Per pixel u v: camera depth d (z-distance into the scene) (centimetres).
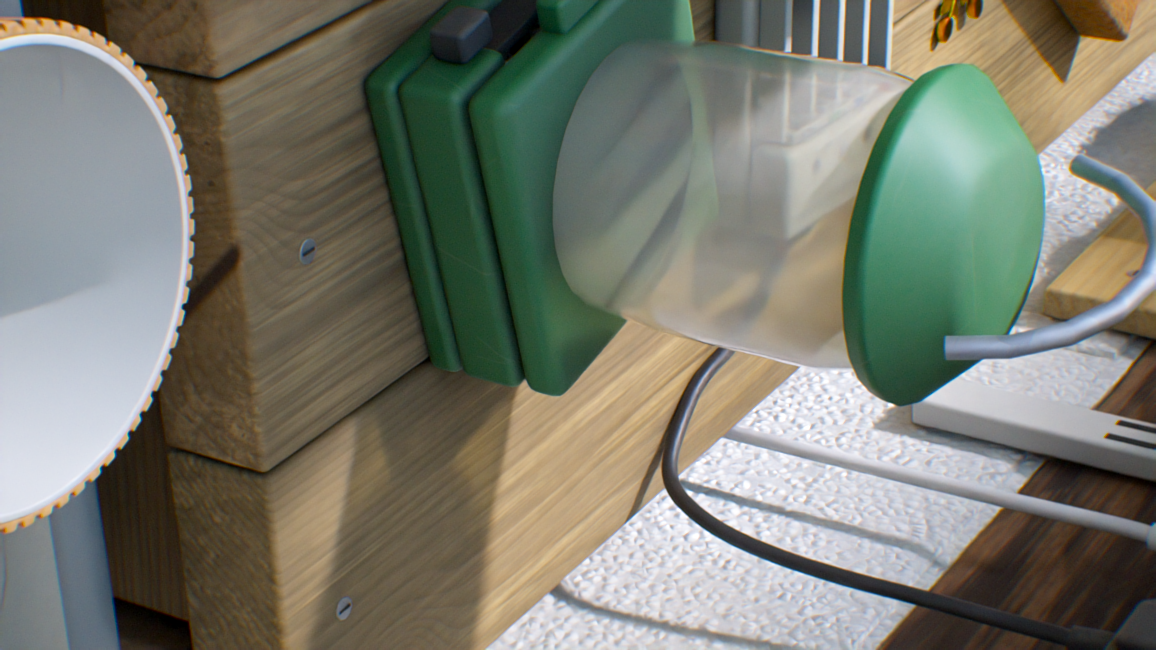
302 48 68.2
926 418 100.6
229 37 65.4
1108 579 90.8
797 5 89.0
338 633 75.6
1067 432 97.5
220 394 70.4
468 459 80.0
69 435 53.0
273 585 72.5
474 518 81.1
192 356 70.3
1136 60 128.0
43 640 69.5
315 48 68.7
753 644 87.9
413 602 78.9
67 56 50.3
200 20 64.9
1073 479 97.2
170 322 53.6
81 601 70.3
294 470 71.9
